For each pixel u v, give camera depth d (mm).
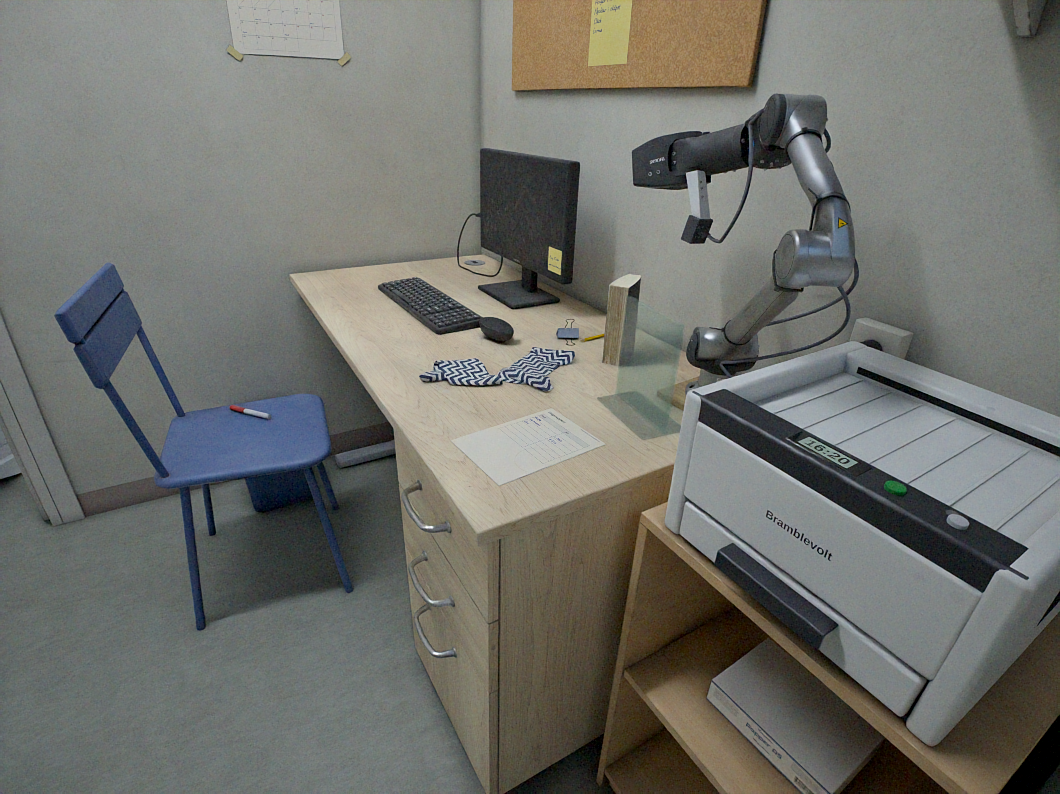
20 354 1506
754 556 630
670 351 1292
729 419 621
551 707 1019
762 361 1117
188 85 1458
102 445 1712
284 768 1117
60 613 1427
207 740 1158
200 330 1727
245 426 1459
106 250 1515
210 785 1078
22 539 1662
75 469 1698
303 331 1897
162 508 1826
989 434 644
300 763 1128
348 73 1644
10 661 1291
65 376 1585
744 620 1035
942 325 818
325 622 1450
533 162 1402
